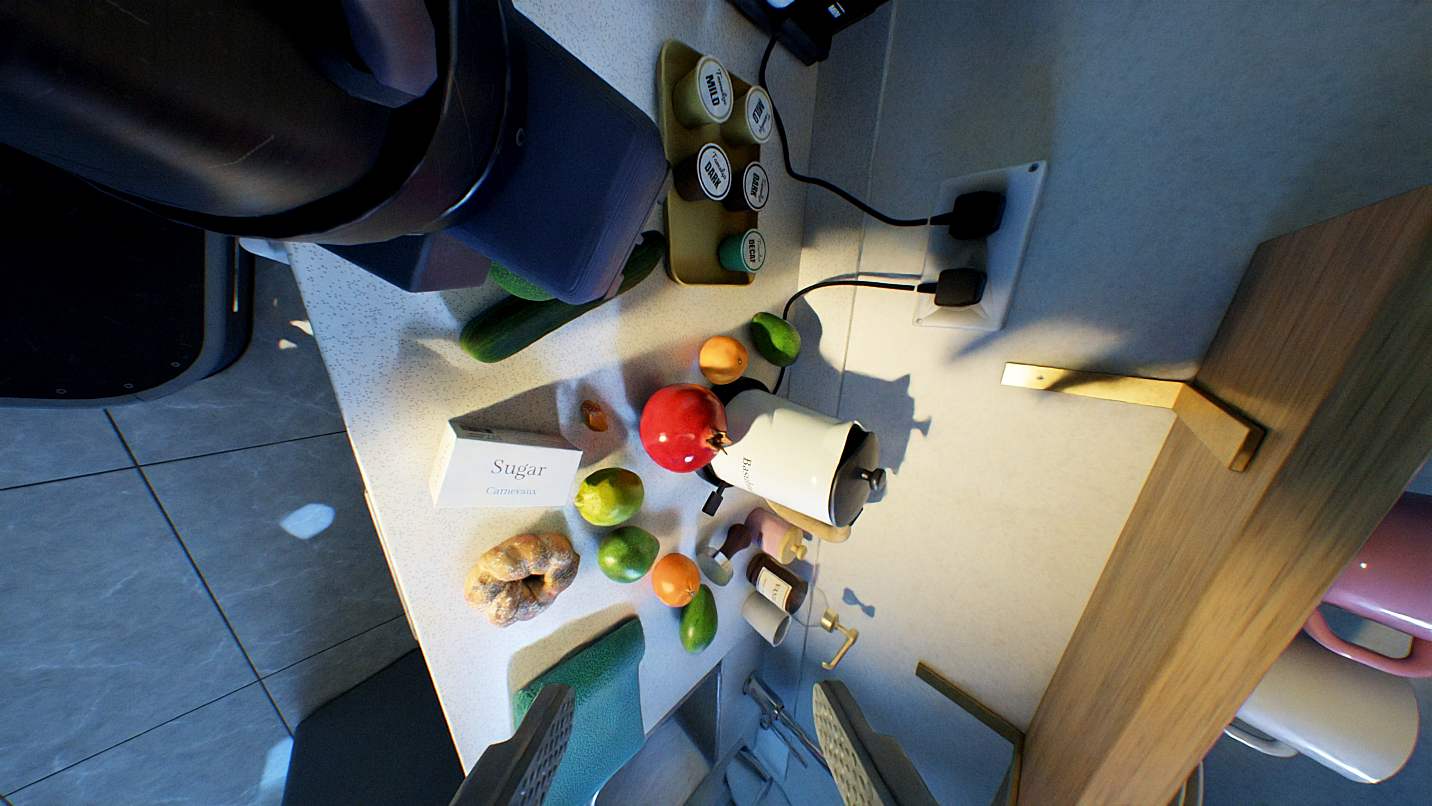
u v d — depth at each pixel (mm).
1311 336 163
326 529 862
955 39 346
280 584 829
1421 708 241
